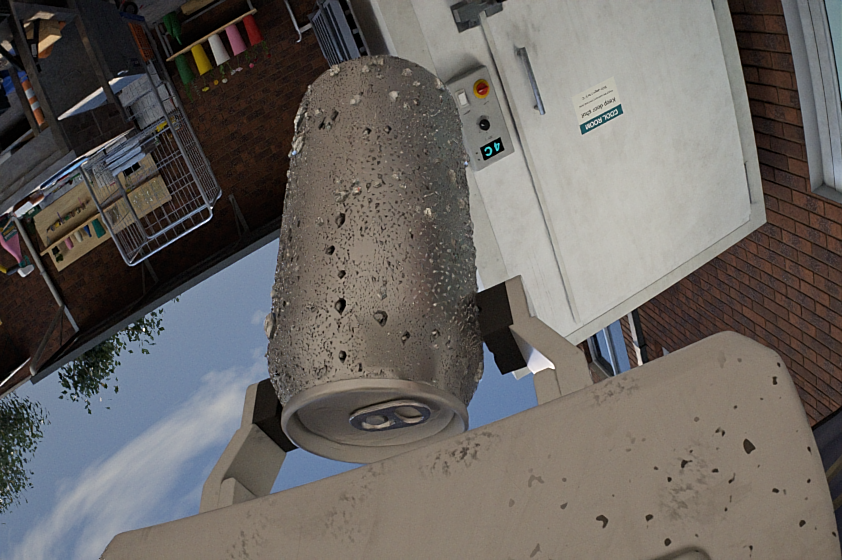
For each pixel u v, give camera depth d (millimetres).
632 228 2427
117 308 6800
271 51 6386
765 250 3129
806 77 2342
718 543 89
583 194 2324
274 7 6246
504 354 161
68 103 2899
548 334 145
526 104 2157
